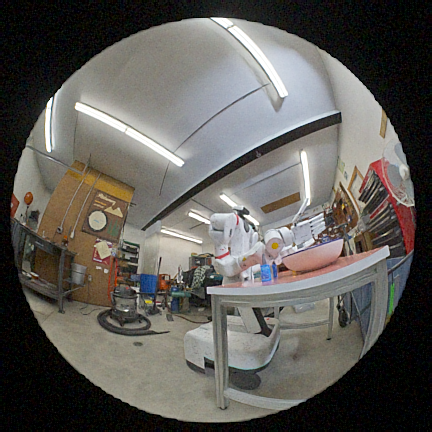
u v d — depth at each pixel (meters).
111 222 1.864
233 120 1.364
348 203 1.684
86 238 1.361
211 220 0.738
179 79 0.748
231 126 1.459
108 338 0.461
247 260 0.517
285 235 0.418
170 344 0.729
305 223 0.388
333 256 0.261
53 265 0.641
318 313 0.852
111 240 1.763
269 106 1.084
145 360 0.387
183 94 0.961
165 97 0.953
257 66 0.552
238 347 0.365
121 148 1.515
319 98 0.668
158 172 2.210
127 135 1.333
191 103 1.100
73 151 1.052
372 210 0.627
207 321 1.480
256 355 0.301
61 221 0.967
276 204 3.486
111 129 1.122
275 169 2.227
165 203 3.227
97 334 0.420
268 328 0.521
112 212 1.927
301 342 0.484
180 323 1.343
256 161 2.076
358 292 0.260
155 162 1.973
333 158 1.624
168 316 1.475
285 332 0.765
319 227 0.382
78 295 0.866
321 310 0.885
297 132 1.275
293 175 2.331
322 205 3.405
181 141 1.660
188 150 1.836
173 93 0.923
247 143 1.730
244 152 1.814
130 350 0.443
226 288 0.334
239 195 3.066
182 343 0.784
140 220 4.070
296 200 3.270
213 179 2.343
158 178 2.361
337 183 2.075
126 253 3.737
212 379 0.296
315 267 0.303
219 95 1.010
